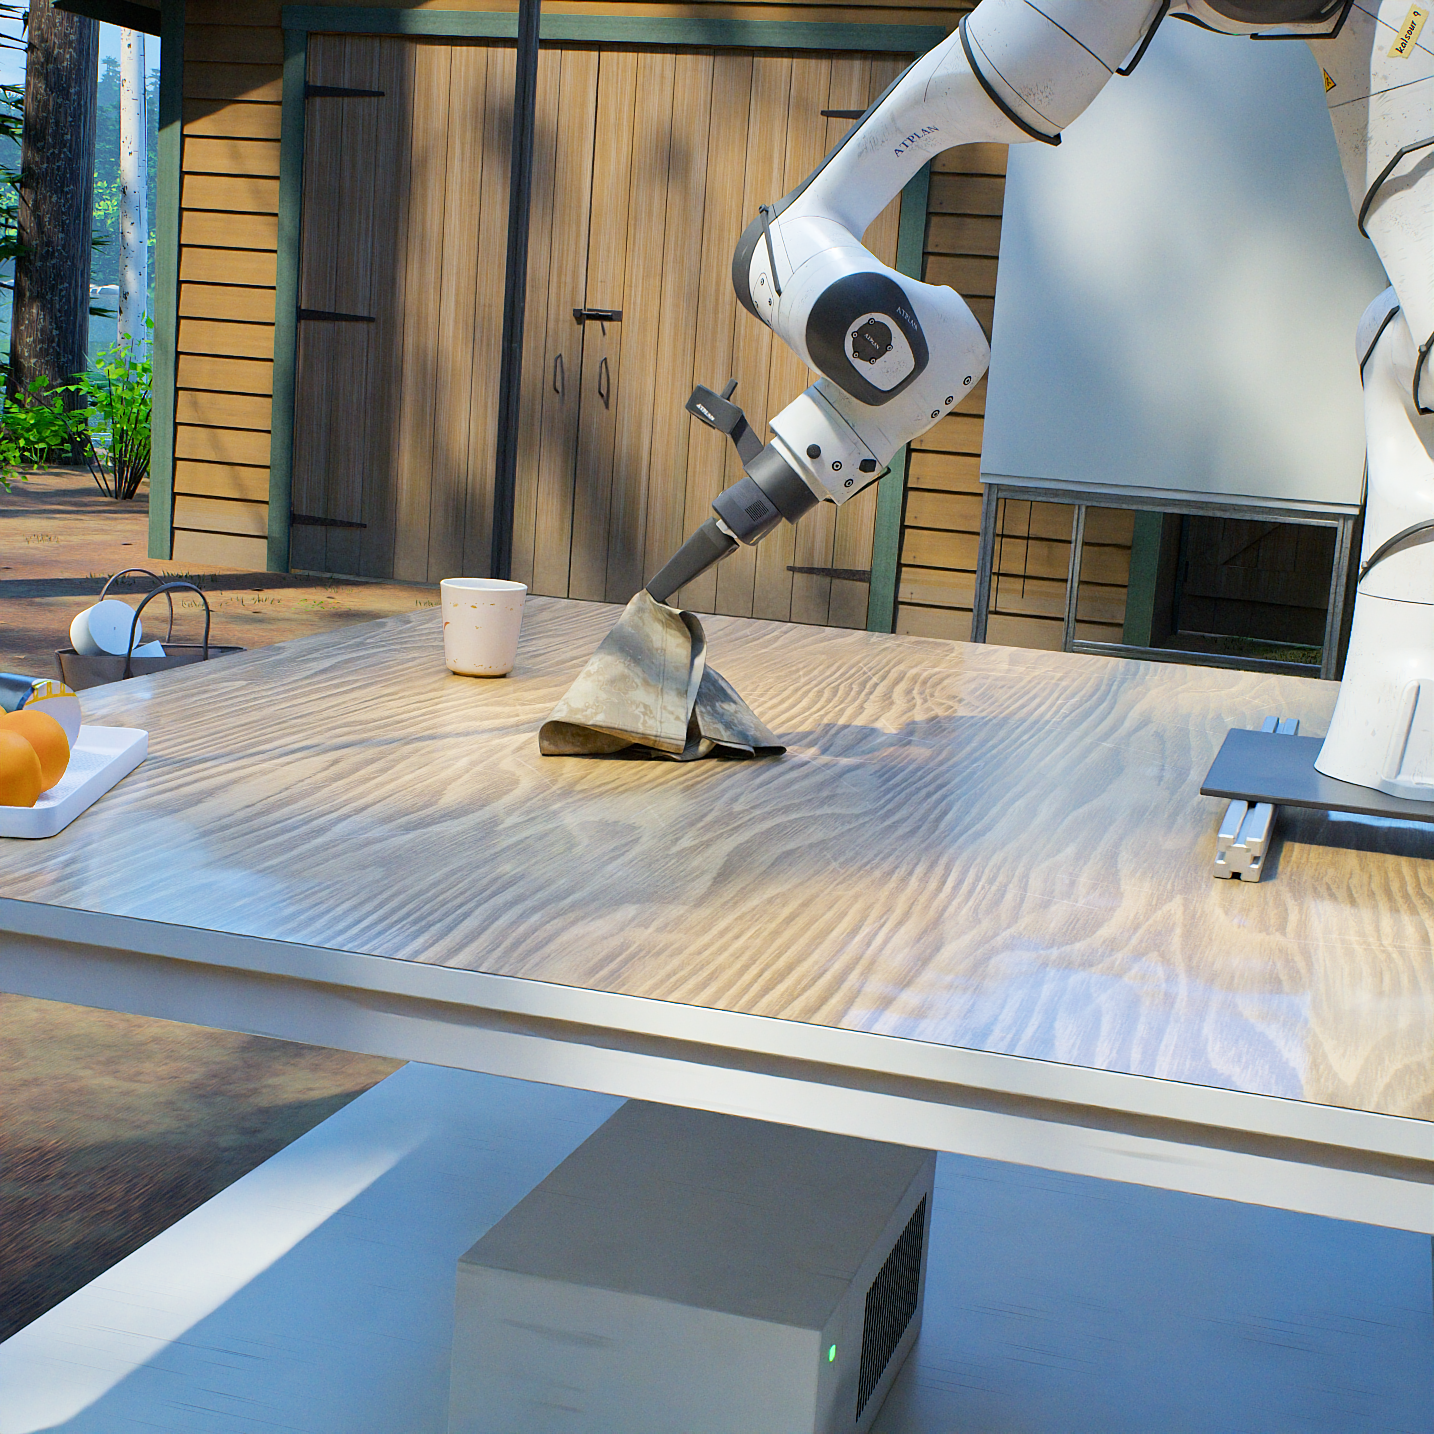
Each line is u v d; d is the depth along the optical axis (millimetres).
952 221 8052
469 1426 1653
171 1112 3023
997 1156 1135
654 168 8328
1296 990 1266
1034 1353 1950
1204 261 5046
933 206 8057
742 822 1596
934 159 8034
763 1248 1693
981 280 8048
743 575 8457
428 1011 1216
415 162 8594
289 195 8739
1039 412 5200
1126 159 5063
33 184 13141
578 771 1735
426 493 8779
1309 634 8895
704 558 1795
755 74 8170
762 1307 1591
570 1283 1612
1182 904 1447
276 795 1578
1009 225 5159
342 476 8871
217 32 8760
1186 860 1574
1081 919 1390
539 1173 2279
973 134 1720
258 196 8806
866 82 8059
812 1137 1933
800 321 1710
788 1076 1162
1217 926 1397
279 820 1504
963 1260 2137
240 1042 3324
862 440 1771
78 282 13326
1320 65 1656
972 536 8196
